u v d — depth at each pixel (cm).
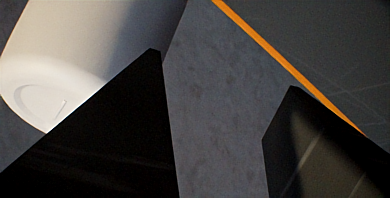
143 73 9.2
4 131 27.0
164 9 15.0
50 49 13.6
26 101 14.9
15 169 6.1
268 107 36.3
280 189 10.5
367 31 26.0
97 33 13.9
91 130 7.3
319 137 9.9
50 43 13.7
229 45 35.3
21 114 15.3
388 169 9.1
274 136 11.0
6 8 28.0
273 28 27.7
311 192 9.8
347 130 9.9
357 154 9.2
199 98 33.5
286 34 27.7
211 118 33.8
